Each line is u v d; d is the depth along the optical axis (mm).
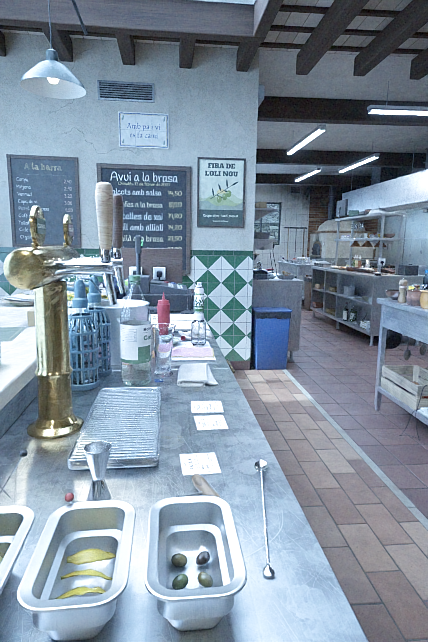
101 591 513
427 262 8960
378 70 4523
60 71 2194
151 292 2640
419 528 2062
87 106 3997
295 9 3328
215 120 4124
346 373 4479
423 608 1619
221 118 4127
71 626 448
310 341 5927
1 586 456
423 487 2405
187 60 3841
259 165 9950
